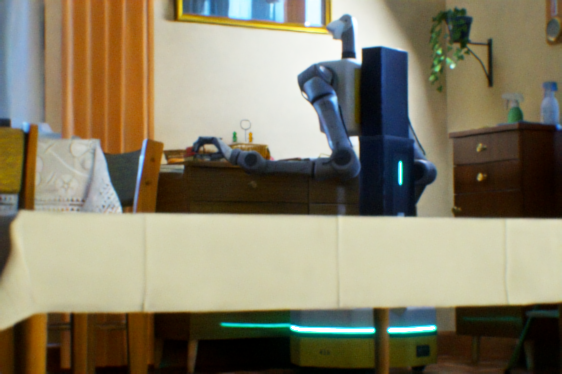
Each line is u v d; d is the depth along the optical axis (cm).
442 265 220.2
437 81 686.8
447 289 220.7
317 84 550.3
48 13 593.0
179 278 198.6
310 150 650.5
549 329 585.1
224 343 622.5
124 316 586.2
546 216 587.5
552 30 621.3
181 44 621.8
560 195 591.7
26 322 190.2
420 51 682.9
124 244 194.9
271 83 642.5
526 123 583.6
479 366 599.0
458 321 614.6
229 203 578.2
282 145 643.6
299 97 649.2
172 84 618.7
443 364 612.2
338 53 660.5
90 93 583.5
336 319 544.3
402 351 543.6
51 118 591.2
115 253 194.3
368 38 668.9
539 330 582.6
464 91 677.2
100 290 193.1
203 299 200.1
